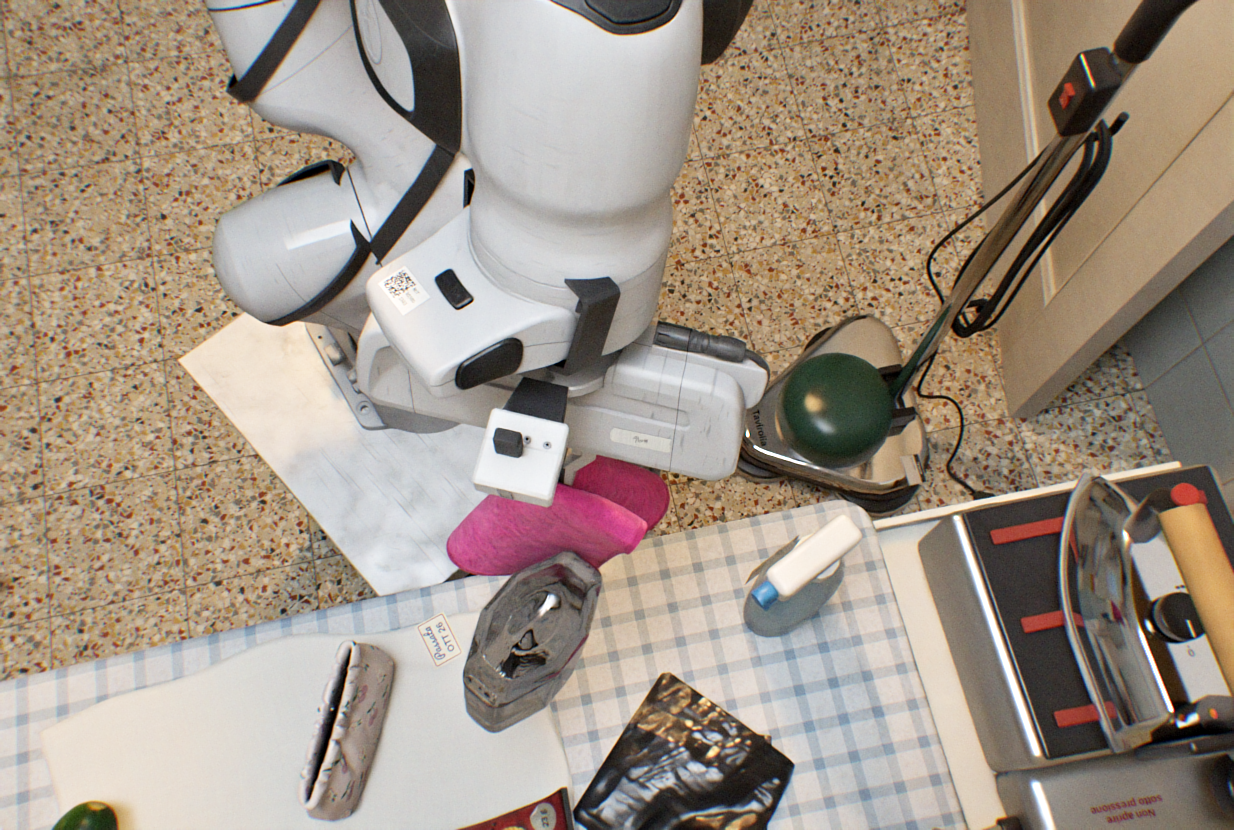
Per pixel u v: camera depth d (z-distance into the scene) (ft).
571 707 3.298
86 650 6.196
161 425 6.596
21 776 3.240
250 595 6.289
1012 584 3.069
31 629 6.231
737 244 6.997
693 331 1.813
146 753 3.255
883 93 7.341
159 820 3.201
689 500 6.475
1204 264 5.951
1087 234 5.652
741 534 3.464
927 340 5.528
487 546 2.505
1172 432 6.523
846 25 7.501
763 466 6.394
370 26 1.617
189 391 6.663
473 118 1.485
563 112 1.365
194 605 6.271
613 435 1.951
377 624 3.370
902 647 3.361
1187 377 6.280
